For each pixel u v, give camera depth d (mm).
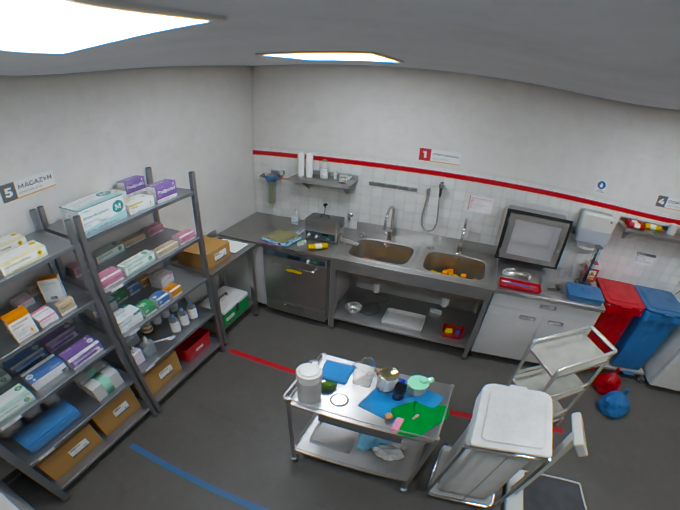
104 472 1834
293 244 3229
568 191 2606
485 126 2654
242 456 2117
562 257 2879
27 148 1535
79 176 1910
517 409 1536
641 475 1824
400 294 3738
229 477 1942
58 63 1078
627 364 2576
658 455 1939
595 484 1780
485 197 2929
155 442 2132
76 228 1576
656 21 377
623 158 2277
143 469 1904
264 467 2045
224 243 2897
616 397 2216
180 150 2666
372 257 3452
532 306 2614
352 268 3018
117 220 1830
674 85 902
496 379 2808
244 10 562
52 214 1796
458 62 1556
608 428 2152
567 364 1825
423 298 3655
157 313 2245
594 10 356
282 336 3345
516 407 1549
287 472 2019
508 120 2555
